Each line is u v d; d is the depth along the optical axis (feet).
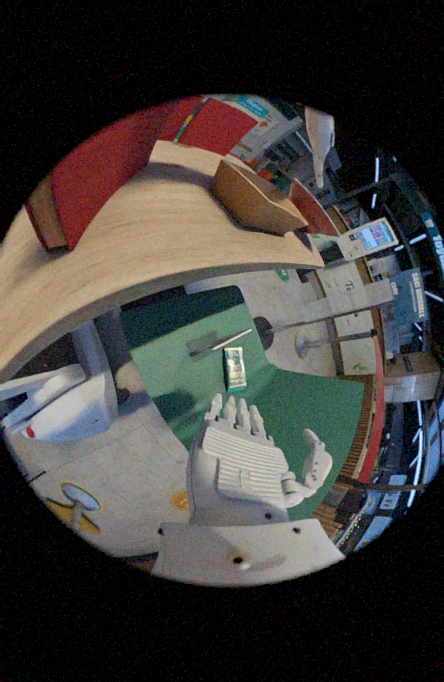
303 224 0.491
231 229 0.383
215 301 1.433
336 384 0.951
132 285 0.216
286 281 5.198
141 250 0.223
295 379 1.281
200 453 0.226
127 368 1.994
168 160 0.259
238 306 1.572
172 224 0.267
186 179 0.309
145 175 0.206
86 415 0.727
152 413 2.095
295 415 0.922
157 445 1.985
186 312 1.251
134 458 1.646
